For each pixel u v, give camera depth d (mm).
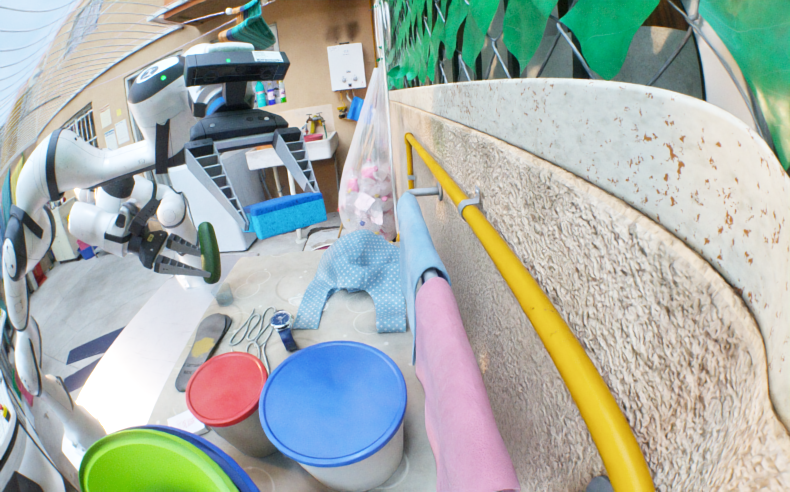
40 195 233
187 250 610
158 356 735
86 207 428
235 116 311
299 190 3106
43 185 230
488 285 278
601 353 111
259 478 299
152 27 1987
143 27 1950
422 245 291
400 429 275
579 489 107
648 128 76
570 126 127
